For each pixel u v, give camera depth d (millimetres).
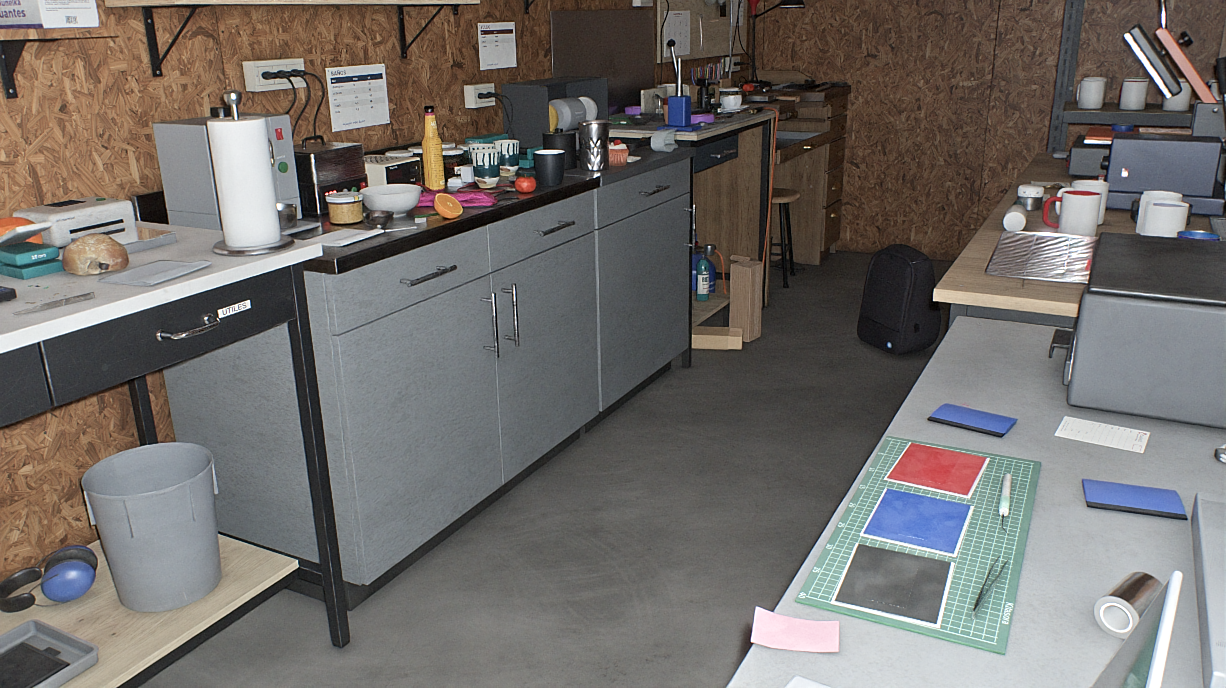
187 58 2220
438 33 2998
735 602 2228
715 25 4864
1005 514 1062
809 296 4606
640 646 2080
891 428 1301
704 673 1990
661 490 2760
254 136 1703
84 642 1754
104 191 2084
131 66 2099
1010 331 1680
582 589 2292
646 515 2624
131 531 1812
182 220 2118
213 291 1659
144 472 2000
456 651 2076
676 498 2713
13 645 1792
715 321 4263
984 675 816
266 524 2262
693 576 2335
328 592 2053
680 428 3170
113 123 2081
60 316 1396
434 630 2149
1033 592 930
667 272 3383
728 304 4045
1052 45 4666
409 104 2924
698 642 2089
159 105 2173
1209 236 1674
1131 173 2399
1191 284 1284
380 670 2020
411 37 2890
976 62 4848
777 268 5091
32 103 1921
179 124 2032
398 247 2059
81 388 1466
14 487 1997
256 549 2111
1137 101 3355
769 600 2233
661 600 2242
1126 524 1048
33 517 2043
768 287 4444
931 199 5153
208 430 2260
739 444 3044
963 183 5052
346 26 2649
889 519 1058
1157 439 1251
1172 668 818
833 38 5146
